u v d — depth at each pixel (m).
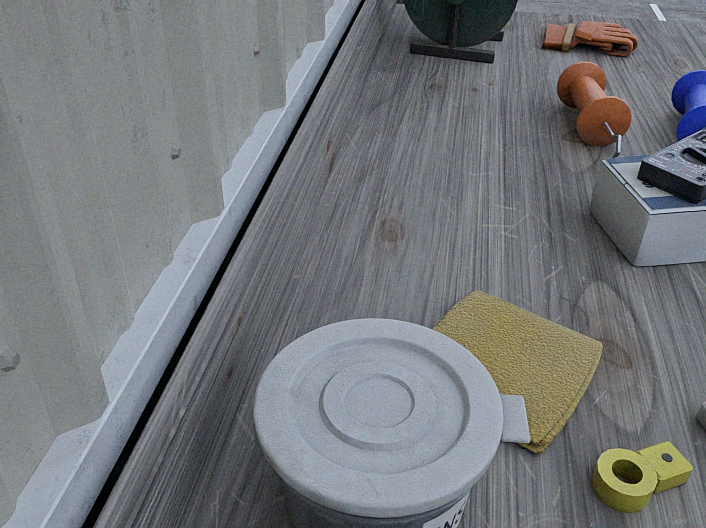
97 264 0.433
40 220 0.334
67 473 0.386
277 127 0.750
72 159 0.391
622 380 0.609
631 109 1.072
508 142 0.975
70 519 0.388
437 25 1.224
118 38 0.427
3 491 0.355
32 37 0.342
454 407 0.449
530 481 0.524
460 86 1.134
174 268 0.538
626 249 0.751
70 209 0.394
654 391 0.599
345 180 0.883
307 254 0.753
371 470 0.409
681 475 0.512
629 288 0.714
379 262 0.743
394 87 1.127
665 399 0.592
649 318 0.677
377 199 0.847
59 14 0.357
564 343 0.617
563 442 0.554
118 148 0.443
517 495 0.514
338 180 0.882
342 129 0.955
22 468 0.375
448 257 0.752
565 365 0.595
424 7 1.213
